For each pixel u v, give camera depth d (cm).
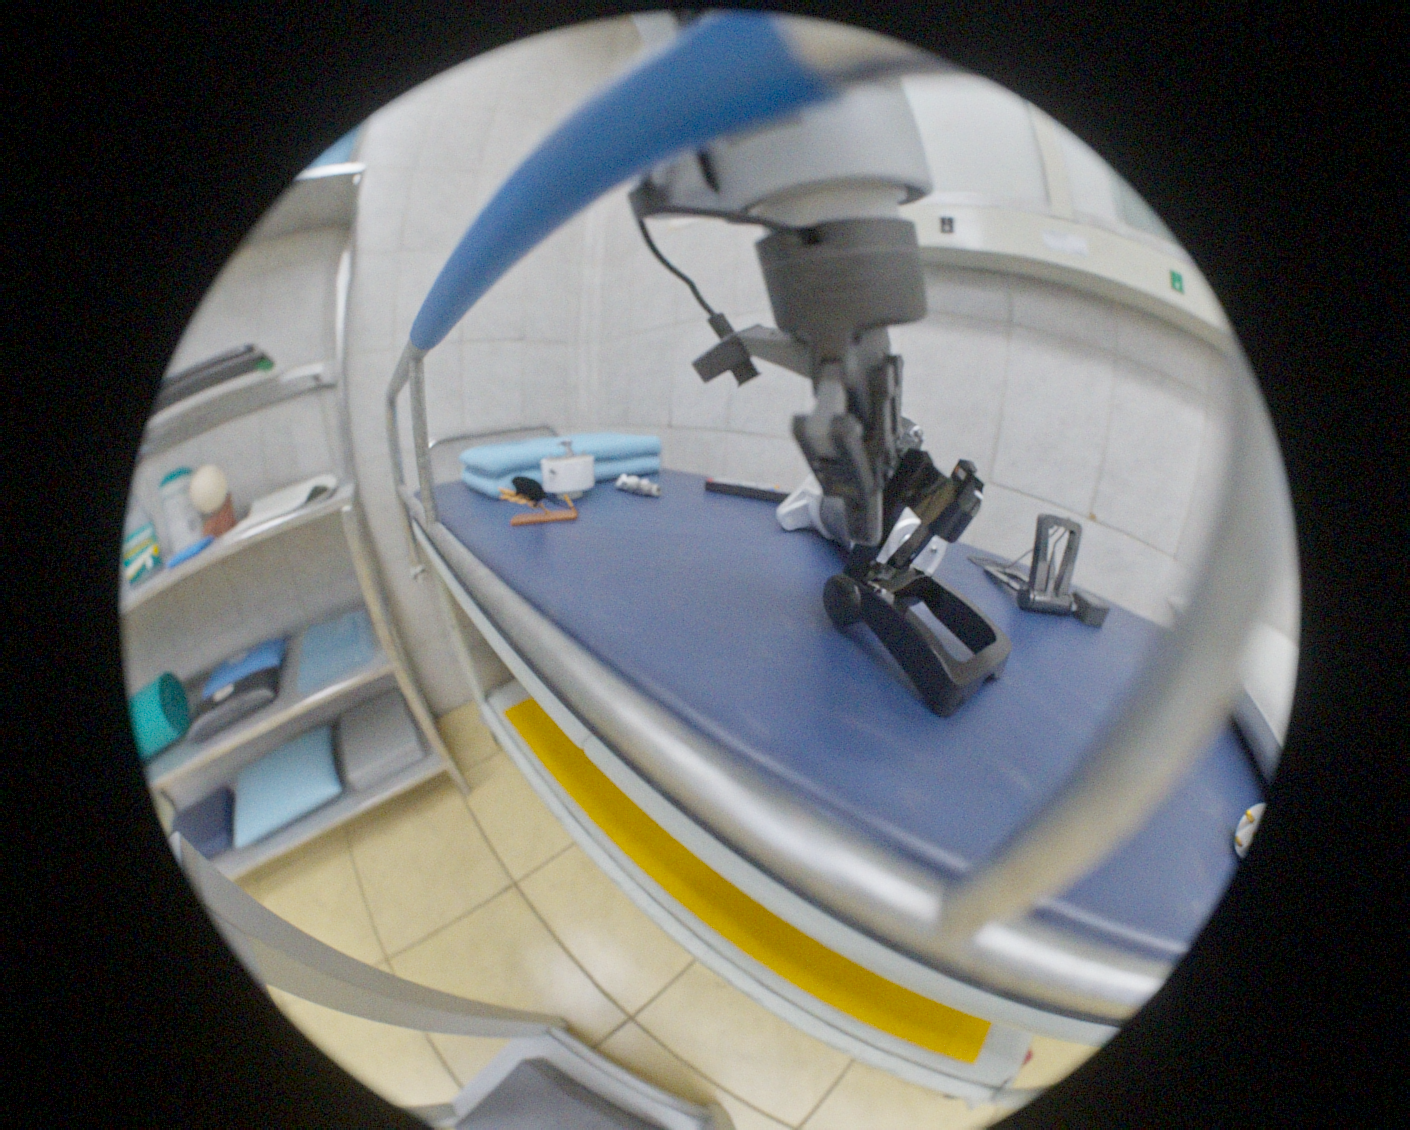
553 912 62.5
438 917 53.0
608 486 67.5
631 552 37.9
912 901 5.5
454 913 55.4
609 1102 21.0
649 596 29.4
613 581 31.7
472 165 44.2
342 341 48.4
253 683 39.2
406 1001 11.8
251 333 26.8
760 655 23.2
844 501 20.3
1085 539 43.5
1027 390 42.4
